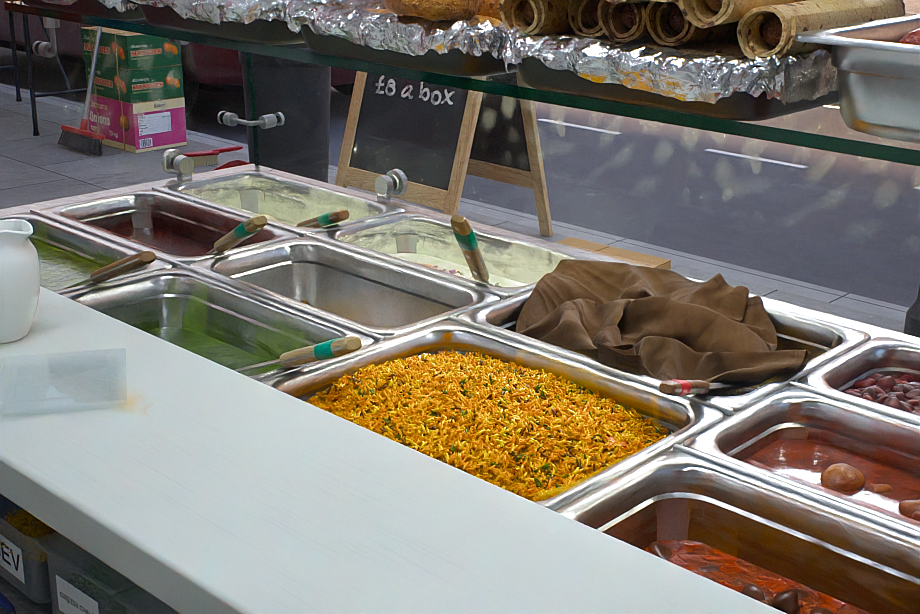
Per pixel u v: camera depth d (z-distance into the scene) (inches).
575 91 37.49
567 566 29.20
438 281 53.35
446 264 61.99
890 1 38.23
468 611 27.32
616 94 36.42
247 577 28.46
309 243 58.47
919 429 39.82
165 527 30.54
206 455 34.35
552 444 38.53
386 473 33.53
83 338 42.70
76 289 51.27
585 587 28.35
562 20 38.50
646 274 54.09
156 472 33.32
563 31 39.23
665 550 36.48
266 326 50.08
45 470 33.30
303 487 32.67
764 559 35.75
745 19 33.33
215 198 70.30
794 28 32.83
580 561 29.42
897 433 40.05
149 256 49.20
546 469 37.76
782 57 33.28
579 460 38.44
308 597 27.72
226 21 47.10
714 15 33.85
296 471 33.54
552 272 54.01
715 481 36.63
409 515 31.36
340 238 60.41
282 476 33.24
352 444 35.20
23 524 45.76
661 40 36.34
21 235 41.04
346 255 57.00
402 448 35.02
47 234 60.89
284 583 28.25
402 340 46.55
